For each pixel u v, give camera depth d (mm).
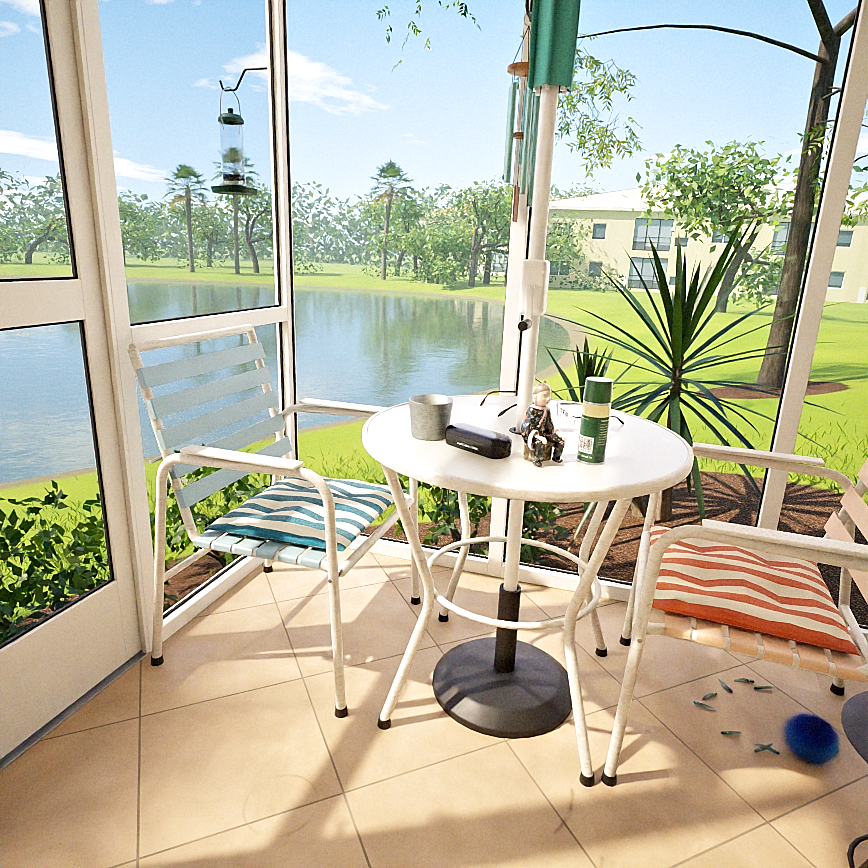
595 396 1219
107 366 1518
